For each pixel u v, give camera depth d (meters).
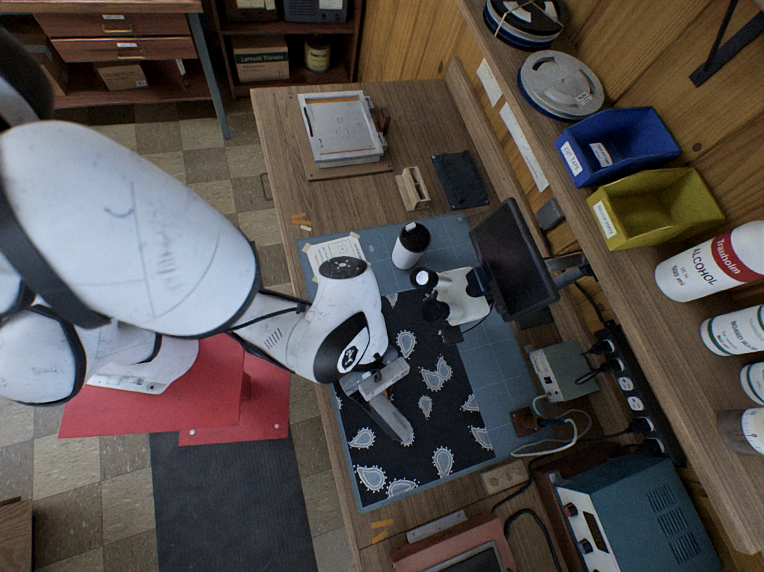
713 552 0.696
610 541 0.669
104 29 1.400
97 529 1.373
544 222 0.983
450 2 1.229
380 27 1.830
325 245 0.983
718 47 0.577
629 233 0.633
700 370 0.560
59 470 1.417
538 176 1.000
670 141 0.640
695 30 0.605
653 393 0.800
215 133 2.120
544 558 0.803
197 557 1.393
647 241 0.601
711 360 0.570
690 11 0.603
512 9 0.741
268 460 1.555
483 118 1.152
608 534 0.673
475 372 0.928
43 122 0.200
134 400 0.748
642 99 0.702
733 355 0.582
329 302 0.472
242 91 2.206
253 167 2.082
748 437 0.489
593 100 0.720
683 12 0.612
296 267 0.948
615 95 0.752
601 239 0.621
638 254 0.624
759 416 0.485
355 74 2.367
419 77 1.544
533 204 1.043
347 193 1.062
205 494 1.471
